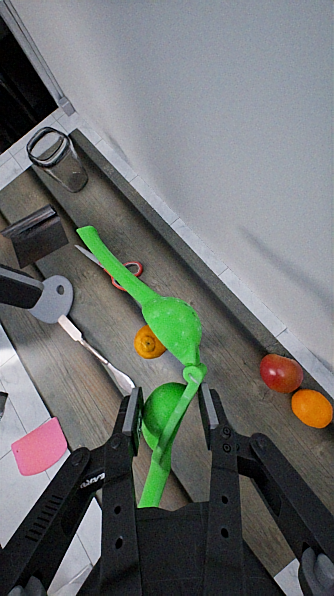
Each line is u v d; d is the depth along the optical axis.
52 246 0.492
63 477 0.087
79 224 0.494
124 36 0.200
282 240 0.216
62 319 0.440
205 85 0.162
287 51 0.106
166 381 0.394
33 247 0.500
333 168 0.127
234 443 0.098
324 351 0.320
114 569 0.059
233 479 0.079
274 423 0.354
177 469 0.363
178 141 0.249
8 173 0.562
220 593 0.052
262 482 0.097
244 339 0.388
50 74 0.503
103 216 0.488
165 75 0.190
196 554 0.064
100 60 0.269
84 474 0.090
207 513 0.074
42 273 0.483
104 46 0.239
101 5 0.196
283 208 0.184
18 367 0.446
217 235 0.351
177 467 0.363
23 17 0.396
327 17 0.088
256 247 0.271
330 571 0.059
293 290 0.269
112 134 0.443
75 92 0.453
